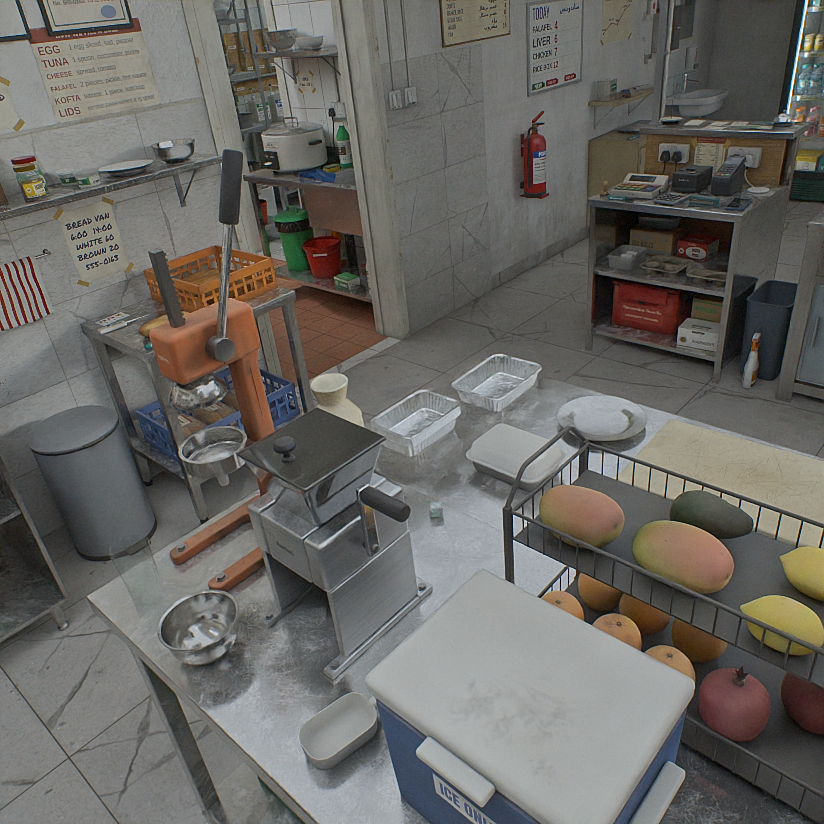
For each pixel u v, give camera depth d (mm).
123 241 2842
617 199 3415
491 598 899
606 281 3876
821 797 806
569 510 916
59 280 2703
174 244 3008
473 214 4445
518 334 4184
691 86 6159
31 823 1889
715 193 3318
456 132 4112
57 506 2704
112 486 2656
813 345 3089
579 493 933
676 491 1419
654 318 3716
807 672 756
